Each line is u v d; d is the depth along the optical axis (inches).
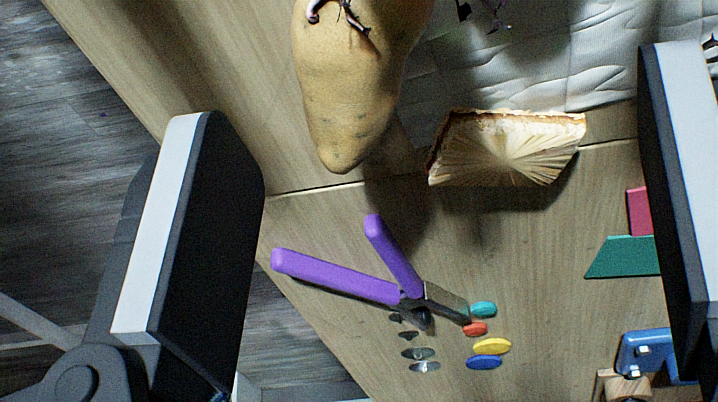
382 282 23.07
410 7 10.76
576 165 17.87
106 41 13.57
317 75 11.44
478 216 19.95
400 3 10.64
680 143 3.21
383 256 20.28
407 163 17.53
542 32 13.72
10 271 100.72
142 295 3.66
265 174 17.73
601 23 13.57
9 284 104.39
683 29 13.79
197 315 3.90
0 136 73.66
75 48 63.03
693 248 2.93
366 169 17.69
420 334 27.93
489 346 28.46
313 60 11.22
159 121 15.75
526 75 14.79
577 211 19.90
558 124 15.59
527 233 20.93
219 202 4.28
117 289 3.94
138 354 3.66
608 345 29.85
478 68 14.55
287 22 13.31
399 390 34.51
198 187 4.06
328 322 26.49
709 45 13.51
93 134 73.92
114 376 3.40
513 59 14.36
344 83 11.42
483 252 21.91
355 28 10.73
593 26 13.63
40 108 70.00
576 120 15.72
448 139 15.38
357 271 22.62
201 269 4.00
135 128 73.29
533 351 30.18
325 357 137.55
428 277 23.35
